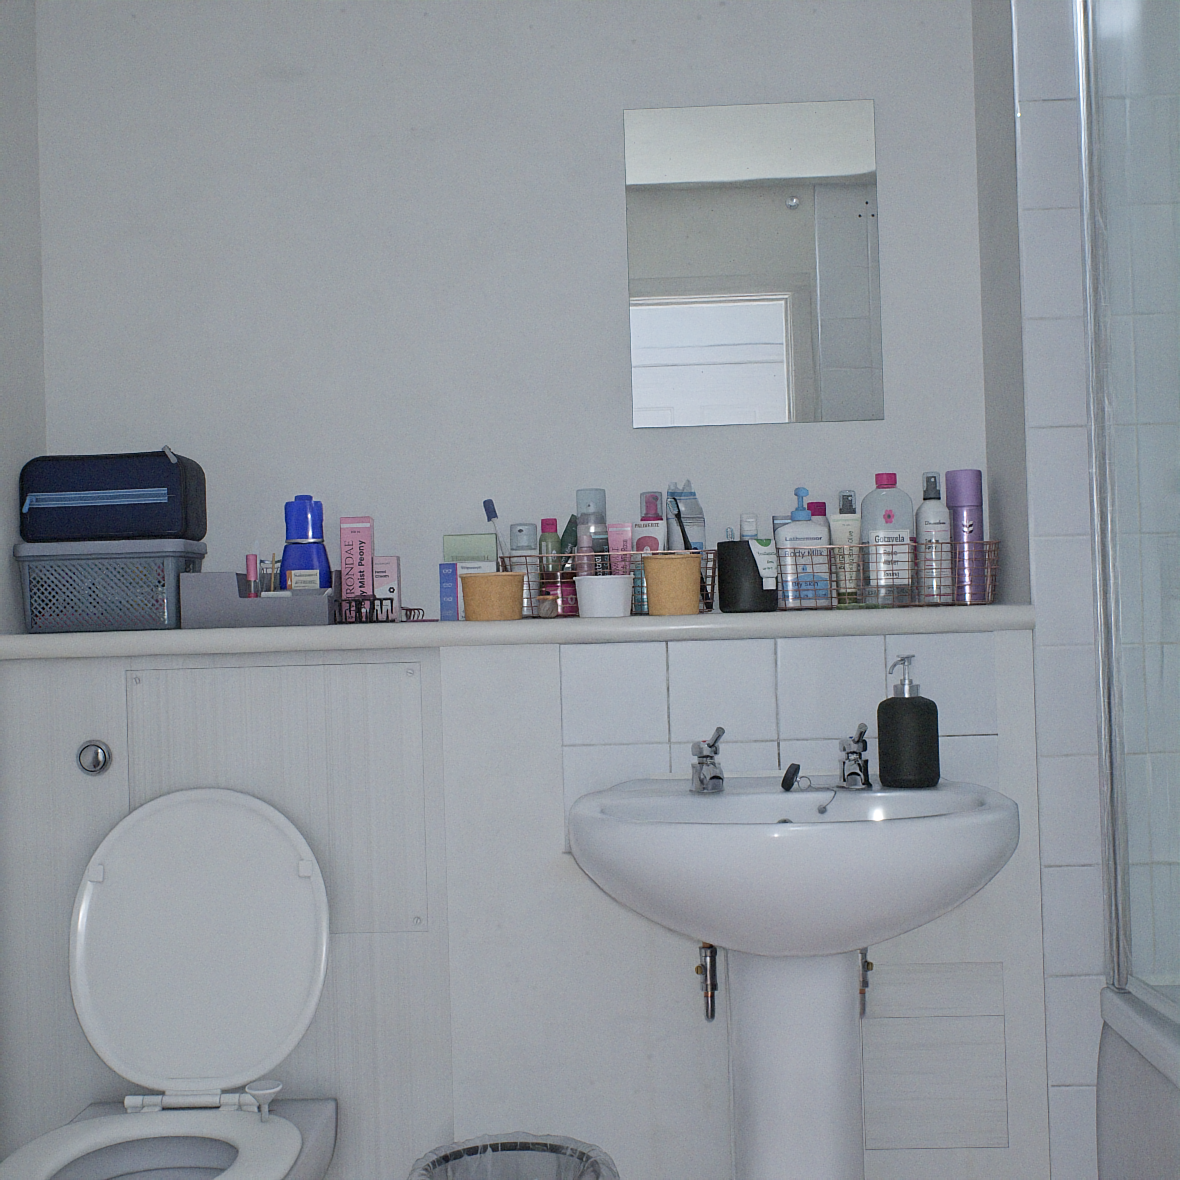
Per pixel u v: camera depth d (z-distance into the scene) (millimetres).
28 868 2333
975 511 2463
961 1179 2278
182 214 2602
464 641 2291
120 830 2306
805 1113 1984
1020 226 2288
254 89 2600
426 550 2582
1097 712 2270
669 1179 2293
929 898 1894
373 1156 2310
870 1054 2285
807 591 2439
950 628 2267
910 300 2557
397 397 2586
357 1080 2312
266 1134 2072
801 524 2446
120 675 2331
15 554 2421
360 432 2588
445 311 2584
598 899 2301
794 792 2164
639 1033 2297
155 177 2605
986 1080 2278
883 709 2190
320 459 2590
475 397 2581
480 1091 2305
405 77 2591
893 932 1935
